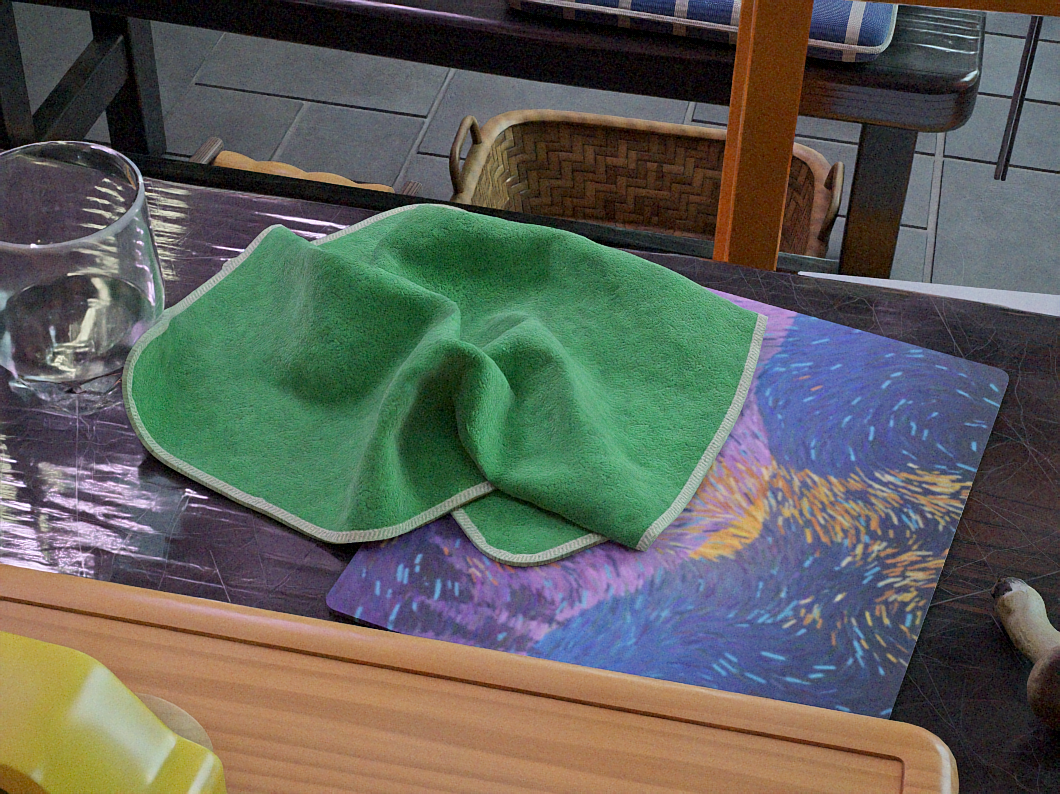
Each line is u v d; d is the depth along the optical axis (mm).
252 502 658
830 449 686
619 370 711
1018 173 2128
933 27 1491
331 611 622
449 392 669
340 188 1765
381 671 521
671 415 694
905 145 1505
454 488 656
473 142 1917
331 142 2144
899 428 695
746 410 701
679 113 2207
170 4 1543
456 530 650
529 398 682
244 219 790
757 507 662
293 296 722
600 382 706
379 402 683
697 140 1954
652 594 629
